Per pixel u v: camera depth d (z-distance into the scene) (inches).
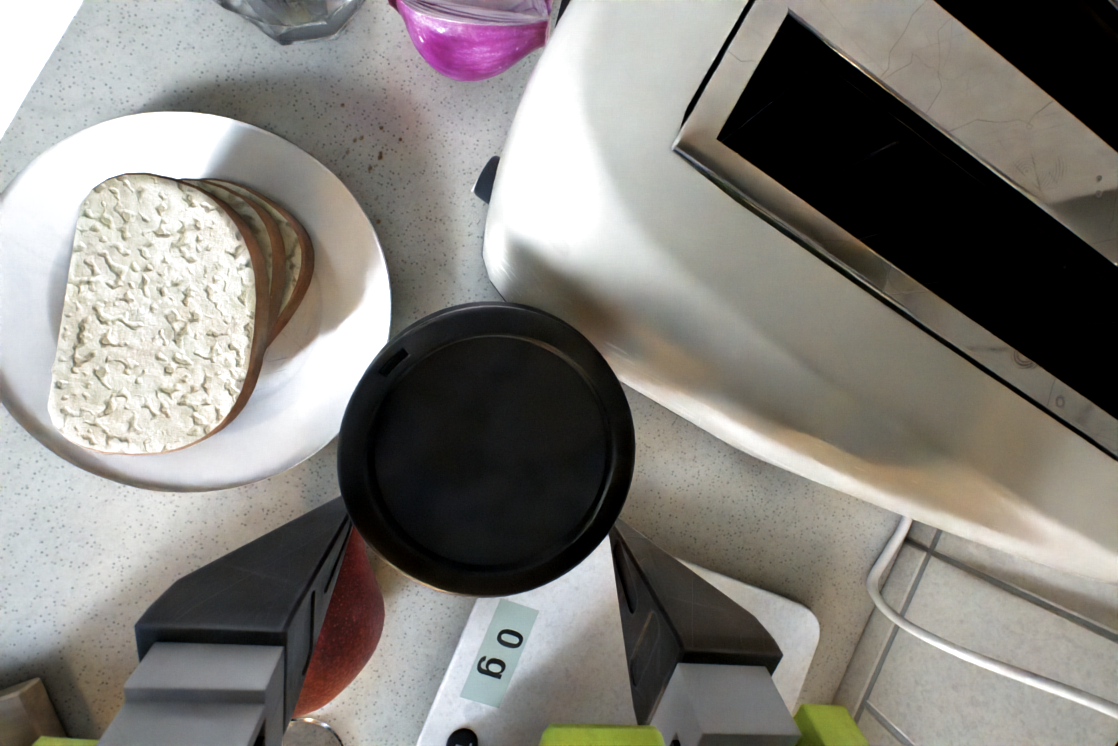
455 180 10.82
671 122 3.78
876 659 12.28
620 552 5.91
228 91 10.03
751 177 3.86
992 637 10.38
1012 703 9.60
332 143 10.38
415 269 10.72
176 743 3.04
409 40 10.60
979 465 4.32
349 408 4.66
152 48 9.79
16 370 8.96
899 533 12.66
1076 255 4.62
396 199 10.62
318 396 9.90
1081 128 4.38
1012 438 4.37
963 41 4.16
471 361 5.20
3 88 39.32
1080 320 5.42
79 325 8.00
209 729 3.14
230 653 3.45
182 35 9.87
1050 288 5.20
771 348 4.04
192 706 3.24
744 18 3.86
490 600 10.41
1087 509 4.52
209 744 3.07
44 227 9.04
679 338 4.68
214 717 3.21
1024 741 9.17
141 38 9.75
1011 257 5.08
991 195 4.49
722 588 11.30
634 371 7.91
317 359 10.04
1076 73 5.18
